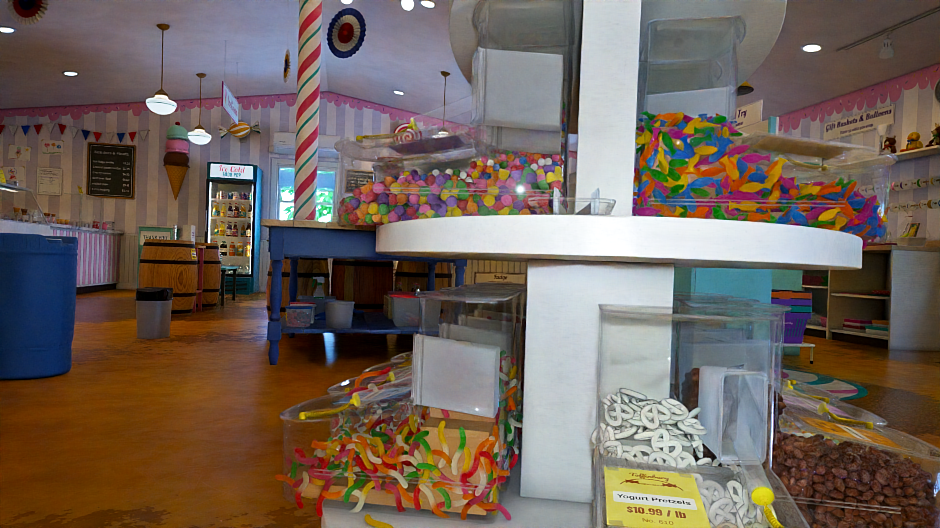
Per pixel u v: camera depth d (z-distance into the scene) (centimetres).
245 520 145.1
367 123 1082.1
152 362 348.6
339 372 335.5
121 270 1007.6
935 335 551.3
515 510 98.5
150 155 1014.7
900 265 543.7
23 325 291.0
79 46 757.0
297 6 706.4
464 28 114.7
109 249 960.3
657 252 61.5
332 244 355.6
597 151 90.5
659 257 61.6
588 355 102.5
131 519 144.4
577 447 102.8
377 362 372.3
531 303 104.1
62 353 305.0
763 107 763.5
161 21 708.4
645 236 61.5
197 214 1029.4
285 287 485.0
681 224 61.7
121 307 682.9
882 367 434.4
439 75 871.0
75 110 993.1
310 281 489.9
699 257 61.9
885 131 624.1
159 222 1018.4
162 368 331.4
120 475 172.3
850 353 506.2
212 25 734.2
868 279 617.9
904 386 361.5
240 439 208.1
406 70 877.2
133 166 1009.2
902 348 545.0
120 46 769.6
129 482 167.2
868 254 617.6
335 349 419.9
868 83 646.8
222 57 845.2
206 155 1031.2
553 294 103.5
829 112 703.8
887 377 391.5
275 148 1034.7
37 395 263.4
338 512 95.4
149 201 1015.1
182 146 993.9
